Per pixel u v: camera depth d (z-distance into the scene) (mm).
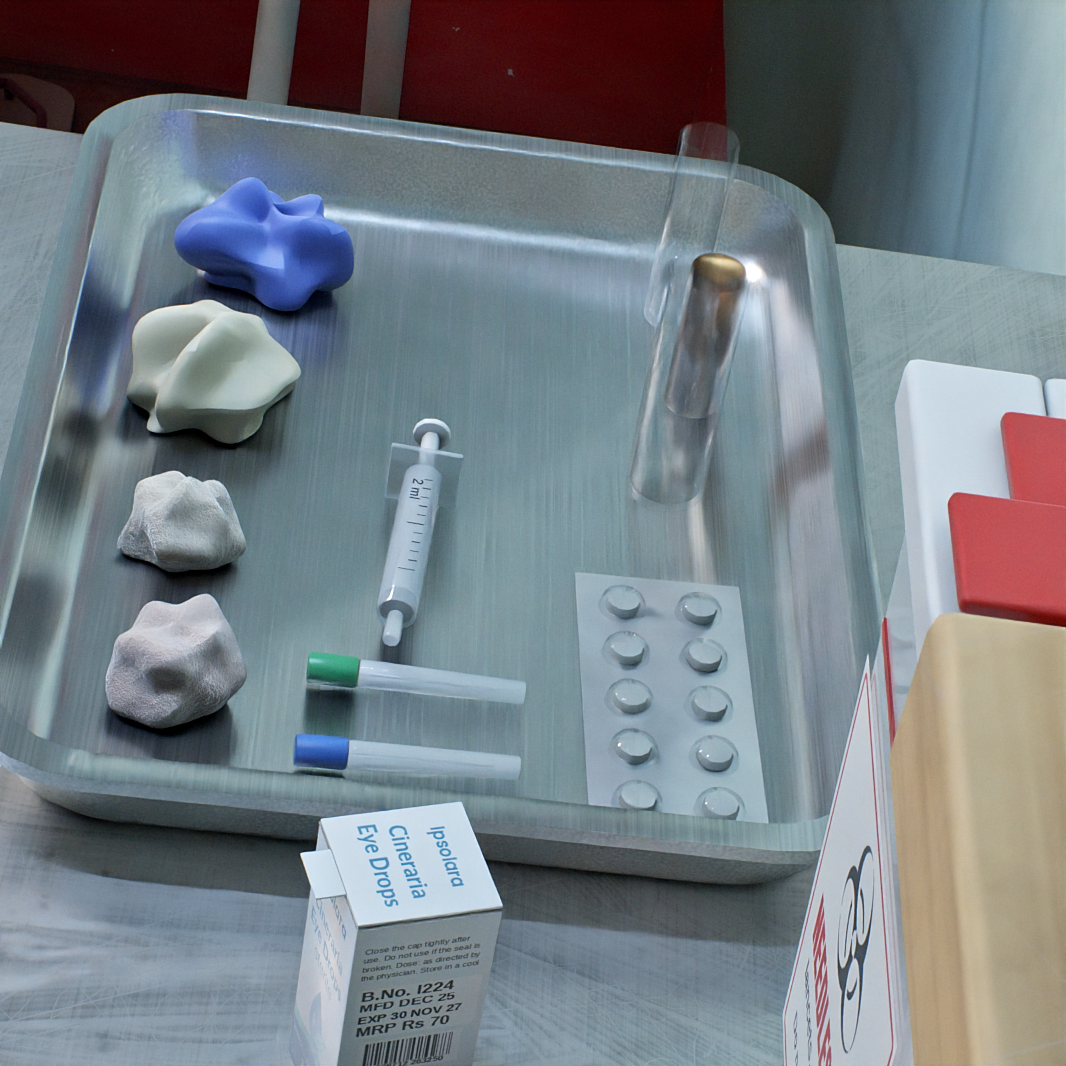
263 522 732
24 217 825
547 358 804
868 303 853
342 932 554
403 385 785
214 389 744
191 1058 601
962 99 1203
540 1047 616
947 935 215
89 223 778
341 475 751
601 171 841
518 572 731
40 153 851
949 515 466
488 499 752
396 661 699
